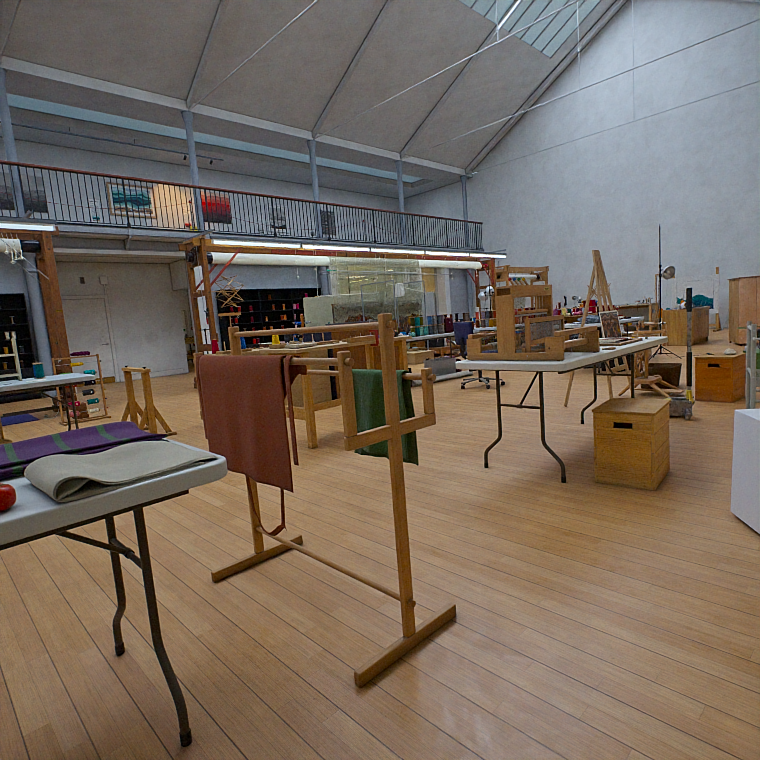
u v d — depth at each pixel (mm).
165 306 12929
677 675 1403
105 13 9430
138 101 11091
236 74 11670
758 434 2114
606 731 1239
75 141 13029
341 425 5115
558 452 3597
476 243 19317
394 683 1457
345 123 14485
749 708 1273
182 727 1285
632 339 3773
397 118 15201
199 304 12086
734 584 1815
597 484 2910
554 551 2161
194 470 1186
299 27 11297
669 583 1853
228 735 1317
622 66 15216
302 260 10384
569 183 16874
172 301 13048
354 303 11405
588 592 1837
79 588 2165
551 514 2544
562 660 1497
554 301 17858
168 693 1489
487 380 7262
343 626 1748
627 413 2769
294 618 1819
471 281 19761
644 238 15465
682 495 2654
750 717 1246
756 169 13282
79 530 2829
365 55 12705
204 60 10881
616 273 16206
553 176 17232
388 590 1644
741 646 1497
